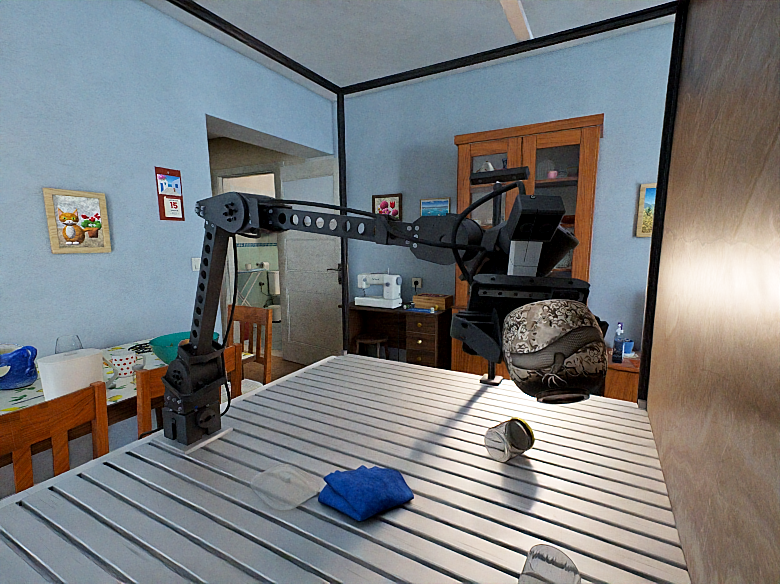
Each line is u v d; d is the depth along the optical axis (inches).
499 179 43.28
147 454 31.94
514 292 14.67
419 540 22.55
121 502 26.23
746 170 15.89
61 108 72.05
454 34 95.48
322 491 25.80
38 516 25.73
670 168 35.87
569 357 10.92
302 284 151.47
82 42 74.38
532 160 97.82
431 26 91.85
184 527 23.84
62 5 71.64
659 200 37.61
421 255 19.06
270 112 115.16
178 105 90.80
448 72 116.71
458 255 16.94
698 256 22.55
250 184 232.49
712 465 17.48
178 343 71.94
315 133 133.33
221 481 28.21
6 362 56.17
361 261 143.02
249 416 38.41
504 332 12.68
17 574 20.96
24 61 67.52
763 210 13.83
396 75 48.97
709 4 26.04
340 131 54.12
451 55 106.13
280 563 21.10
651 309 38.90
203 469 29.71
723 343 16.99
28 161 68.47
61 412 40.00
